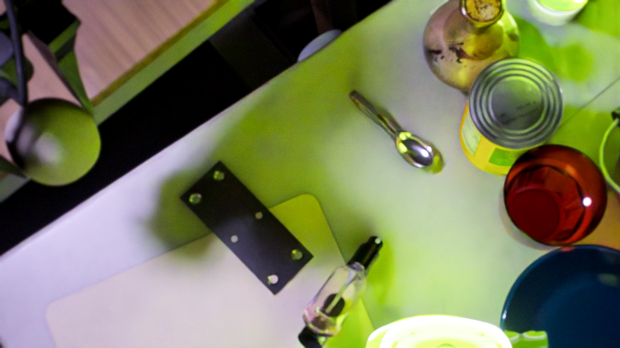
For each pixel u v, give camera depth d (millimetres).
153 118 1481
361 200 714
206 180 713
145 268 704
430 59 694
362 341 693
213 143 723
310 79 731
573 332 593
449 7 688
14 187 731
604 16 737
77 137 574
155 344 694
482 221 710
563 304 597
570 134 722
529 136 617
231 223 707
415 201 713
